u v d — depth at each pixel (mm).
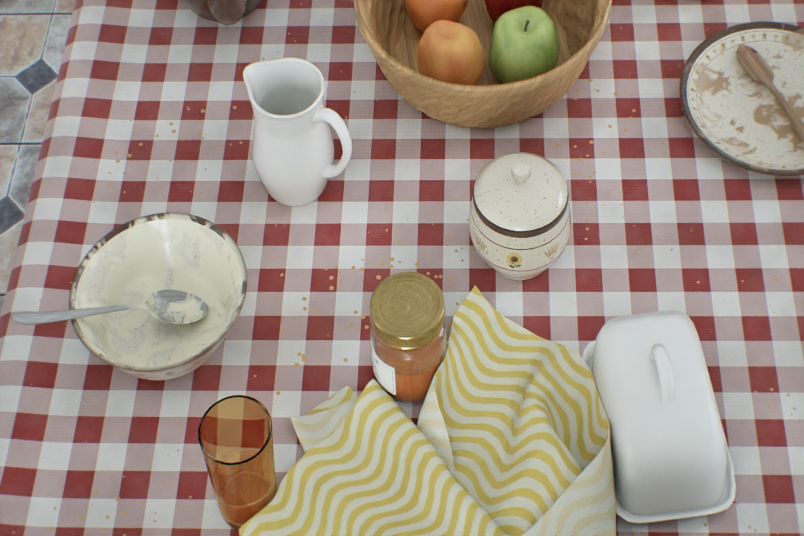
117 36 1612
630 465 1210
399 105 1537
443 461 1263
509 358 1342
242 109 1543
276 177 1423
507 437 1287
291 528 1248
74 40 1608
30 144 2612
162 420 1319
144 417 1321
